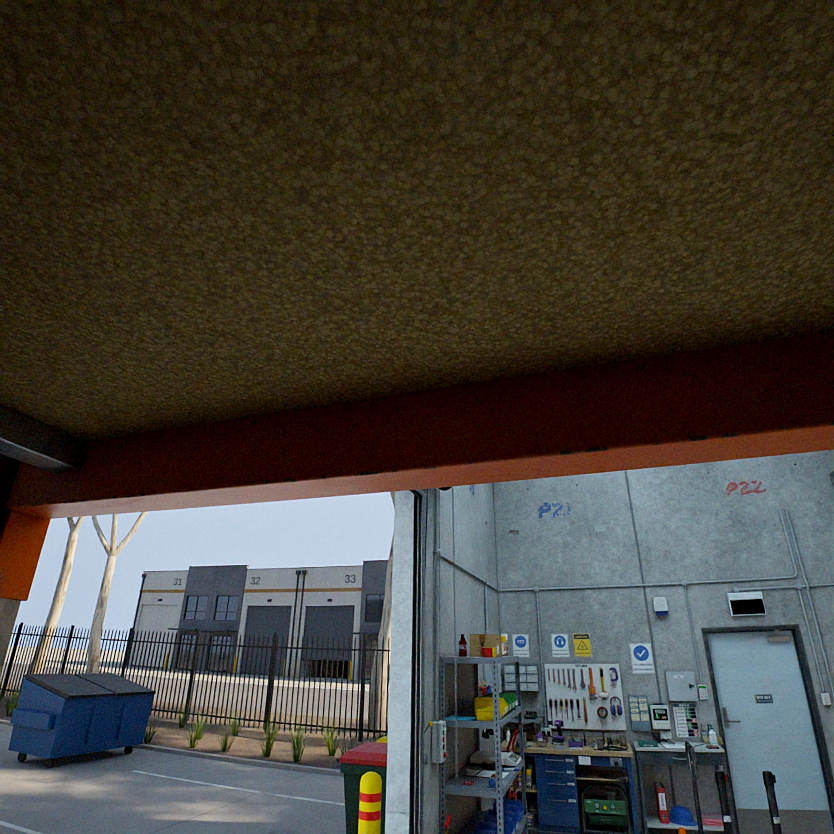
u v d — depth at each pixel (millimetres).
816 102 170
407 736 3004
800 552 5497
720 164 197
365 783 3049
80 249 246
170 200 219
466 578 4896
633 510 6305
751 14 146
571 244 241
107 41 157
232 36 157
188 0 147
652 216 223
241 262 255
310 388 379
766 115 176
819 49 154
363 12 151
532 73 167
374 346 326
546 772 4975
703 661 5392
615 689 5535
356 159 200
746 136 185
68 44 157
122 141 191
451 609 4241
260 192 215
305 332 312
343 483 391
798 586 5339
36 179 207
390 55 163
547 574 6331
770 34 151
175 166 203
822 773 4696
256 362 346
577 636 5922
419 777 2884
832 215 217
